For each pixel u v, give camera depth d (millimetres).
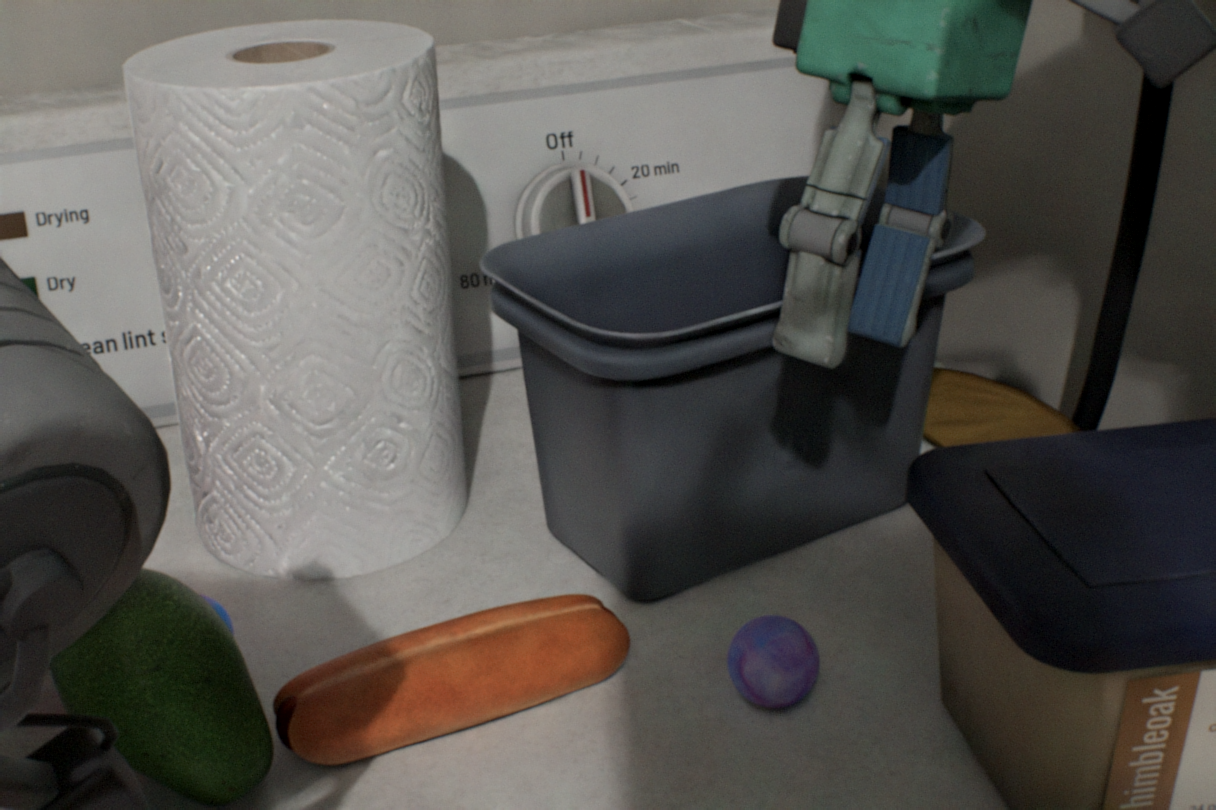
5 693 278
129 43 987
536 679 589
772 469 666
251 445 674
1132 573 476
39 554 266
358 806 554
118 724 536
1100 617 457
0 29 962
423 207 661
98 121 836
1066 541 495
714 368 623
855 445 688
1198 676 470
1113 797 492
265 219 625
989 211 1010
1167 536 495
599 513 663
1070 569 482
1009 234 991
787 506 680
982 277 1031
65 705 551
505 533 729
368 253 643
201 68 640
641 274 714
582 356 603
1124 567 479
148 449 278
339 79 609
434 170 666
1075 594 469
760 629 582
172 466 814
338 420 666
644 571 653
